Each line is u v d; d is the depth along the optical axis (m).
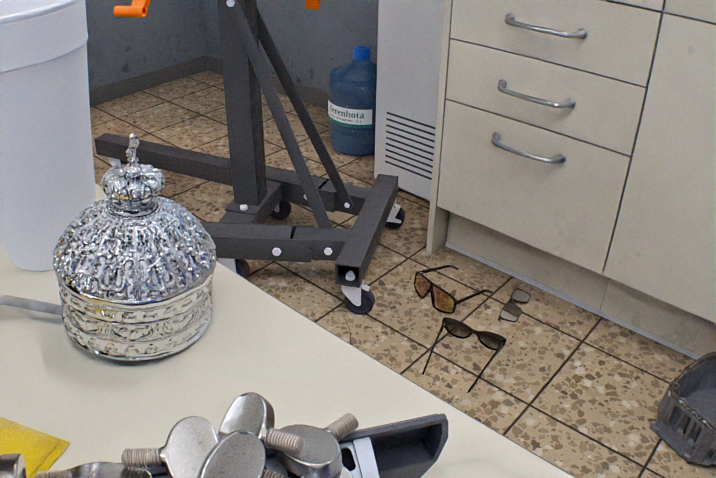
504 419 1.195
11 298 0.302
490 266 1.637
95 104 2.647
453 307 1.452
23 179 0.306
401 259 1.663
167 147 1.907
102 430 0.248
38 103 0.289
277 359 0.287
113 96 2.701
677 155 1.130
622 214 1.257
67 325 0.281
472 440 0.247
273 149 2.246
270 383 0.274
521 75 1.292
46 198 0.318
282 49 2.634
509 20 1.218
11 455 0.165
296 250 1.480
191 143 2.292
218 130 2.395
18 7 0.330
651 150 1.162
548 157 1.326
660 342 1.374
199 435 0.181
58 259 0.270
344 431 0.194
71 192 0.328
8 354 0.284
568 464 1.098
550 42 1.218
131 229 0.265
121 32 2.626
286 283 1.569
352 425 0.197
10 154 0.296
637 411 1.202
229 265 1.537
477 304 1.502
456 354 1.354
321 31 2.441
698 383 1.202
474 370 1.312
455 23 1.349
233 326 0.306
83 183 0.336
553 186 1.345
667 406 1.121
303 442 0.180
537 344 1.379
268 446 0.183
